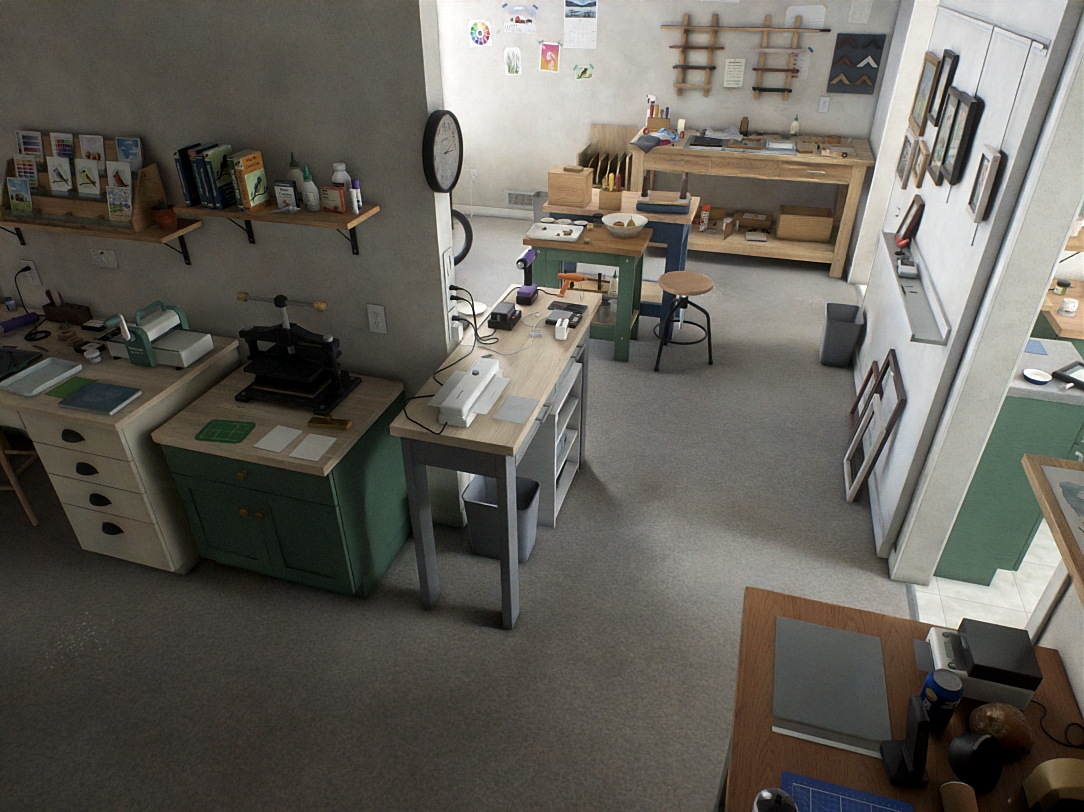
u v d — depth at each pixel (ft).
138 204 8.528
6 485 11.369
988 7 8.845
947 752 4.349
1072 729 4.468
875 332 12.884
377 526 9.296
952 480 8.565
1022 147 6.963
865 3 17.150
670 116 19.763
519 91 20.604
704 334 15.734
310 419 8.489
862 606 9.178
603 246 13.416
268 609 9.191
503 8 19.579
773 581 9.555
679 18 18.471
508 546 8.140
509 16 19.638
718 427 12.657
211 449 8.182
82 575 9.705
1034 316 7.351
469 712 7.929
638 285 14.828
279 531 8.775
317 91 7.648
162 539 9.143
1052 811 3.810
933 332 8.570
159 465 8.889
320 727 7.780
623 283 13.806
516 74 20.381
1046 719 4.529
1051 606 5.133
